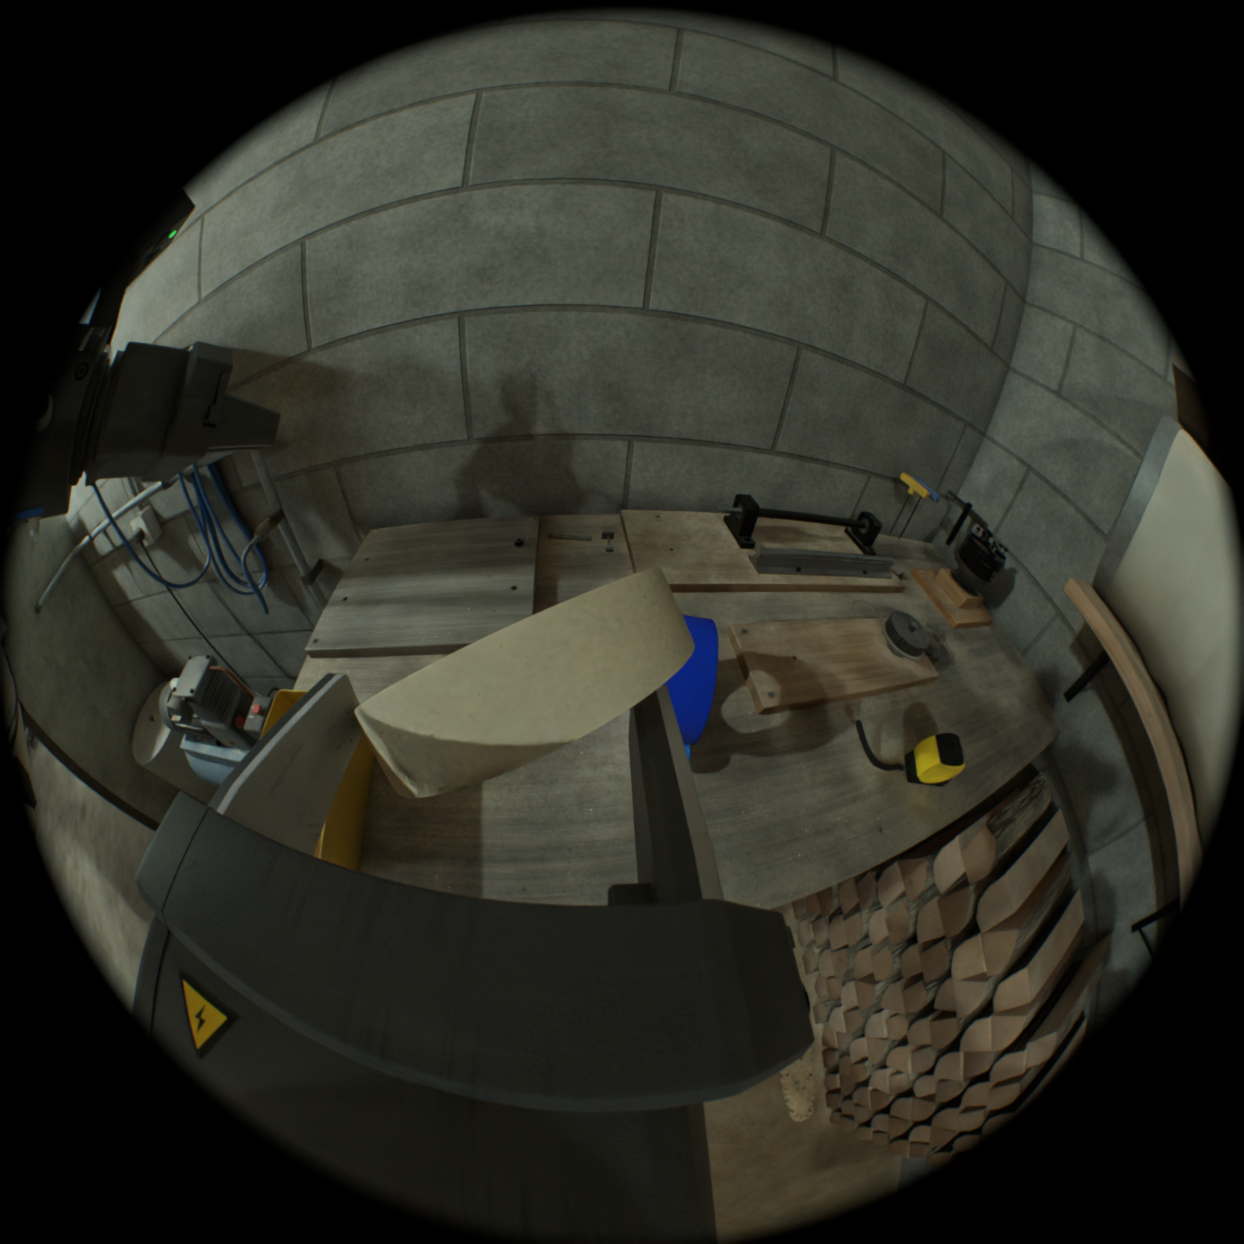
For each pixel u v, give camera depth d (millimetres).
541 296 346
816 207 230
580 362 428
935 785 311
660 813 56
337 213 152
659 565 507
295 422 375
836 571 541
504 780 307
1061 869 231
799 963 739
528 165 186
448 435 474
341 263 221
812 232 267
